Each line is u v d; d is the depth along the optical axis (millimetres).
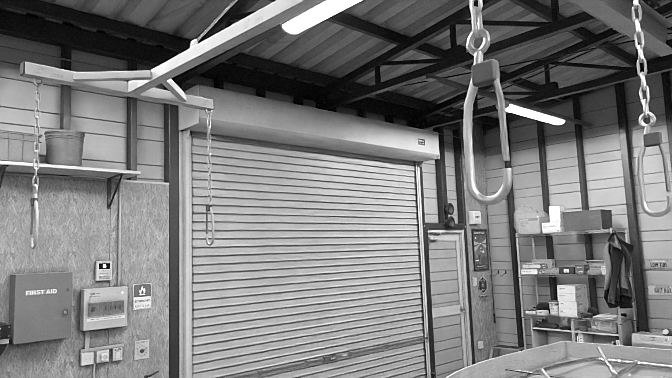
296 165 5604
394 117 6911
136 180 4493
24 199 3918
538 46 5742
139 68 4709
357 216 6094
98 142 4407
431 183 7302
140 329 4373
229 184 5032
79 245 4132
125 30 4308
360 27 4681
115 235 4319
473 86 624
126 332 4297
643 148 1062
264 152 5331
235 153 5113
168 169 4695
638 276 6445
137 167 4601
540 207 7481
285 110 5161
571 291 6586
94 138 4389
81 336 4074
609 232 6697
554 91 5672
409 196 6757
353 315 5904
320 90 5869
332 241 5813
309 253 5586
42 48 4203
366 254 6139
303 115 5306
